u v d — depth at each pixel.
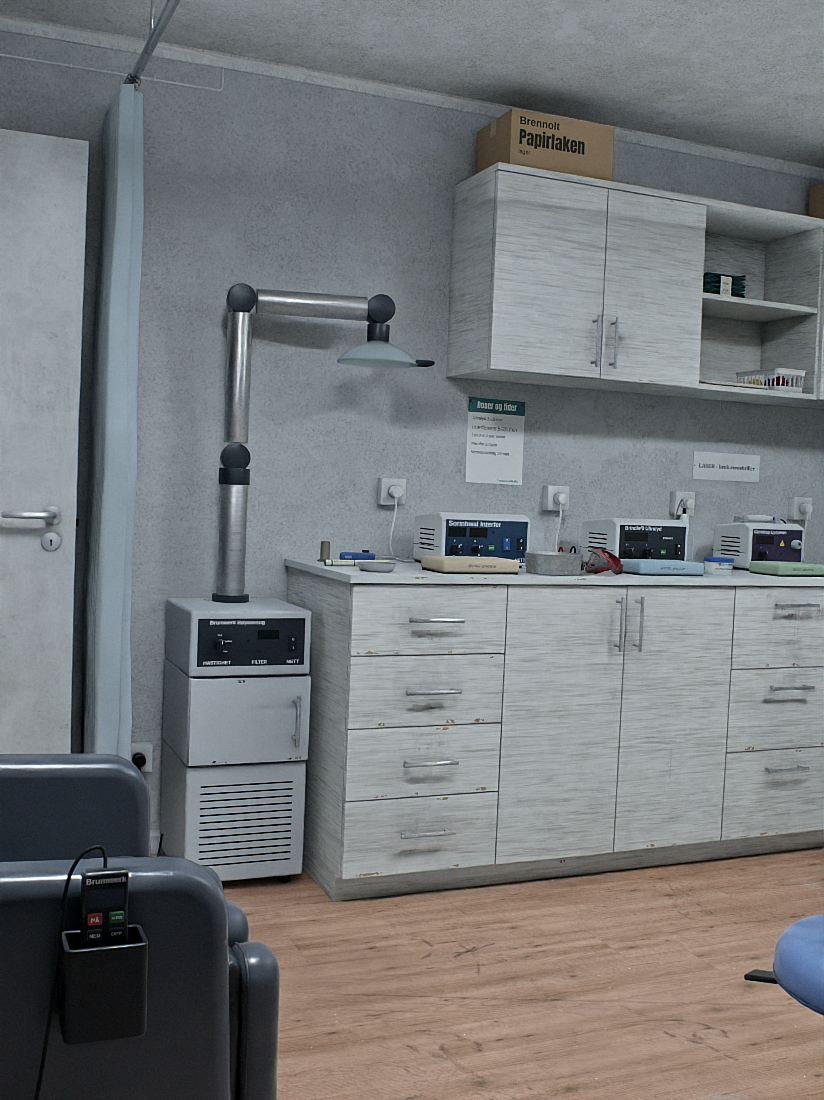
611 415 3.981
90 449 3.307
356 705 3.030
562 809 3.296
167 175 3.346
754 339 4.191
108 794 2.024
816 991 1.521
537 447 3.875
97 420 3.089
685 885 3.344
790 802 3.625
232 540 3.315
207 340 3.421
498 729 3.199
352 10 3.018
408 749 3.096
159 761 3.437
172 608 3.294
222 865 3.129
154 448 3.378
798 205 4.248
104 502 2.958
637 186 3.600
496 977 2.652
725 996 2.588
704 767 3.484
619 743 3.360
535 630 3.227
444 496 3.752
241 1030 1.642
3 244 2.998
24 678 3.083
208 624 3.074
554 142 3.511
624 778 3.373
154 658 3.414
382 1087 2.133
